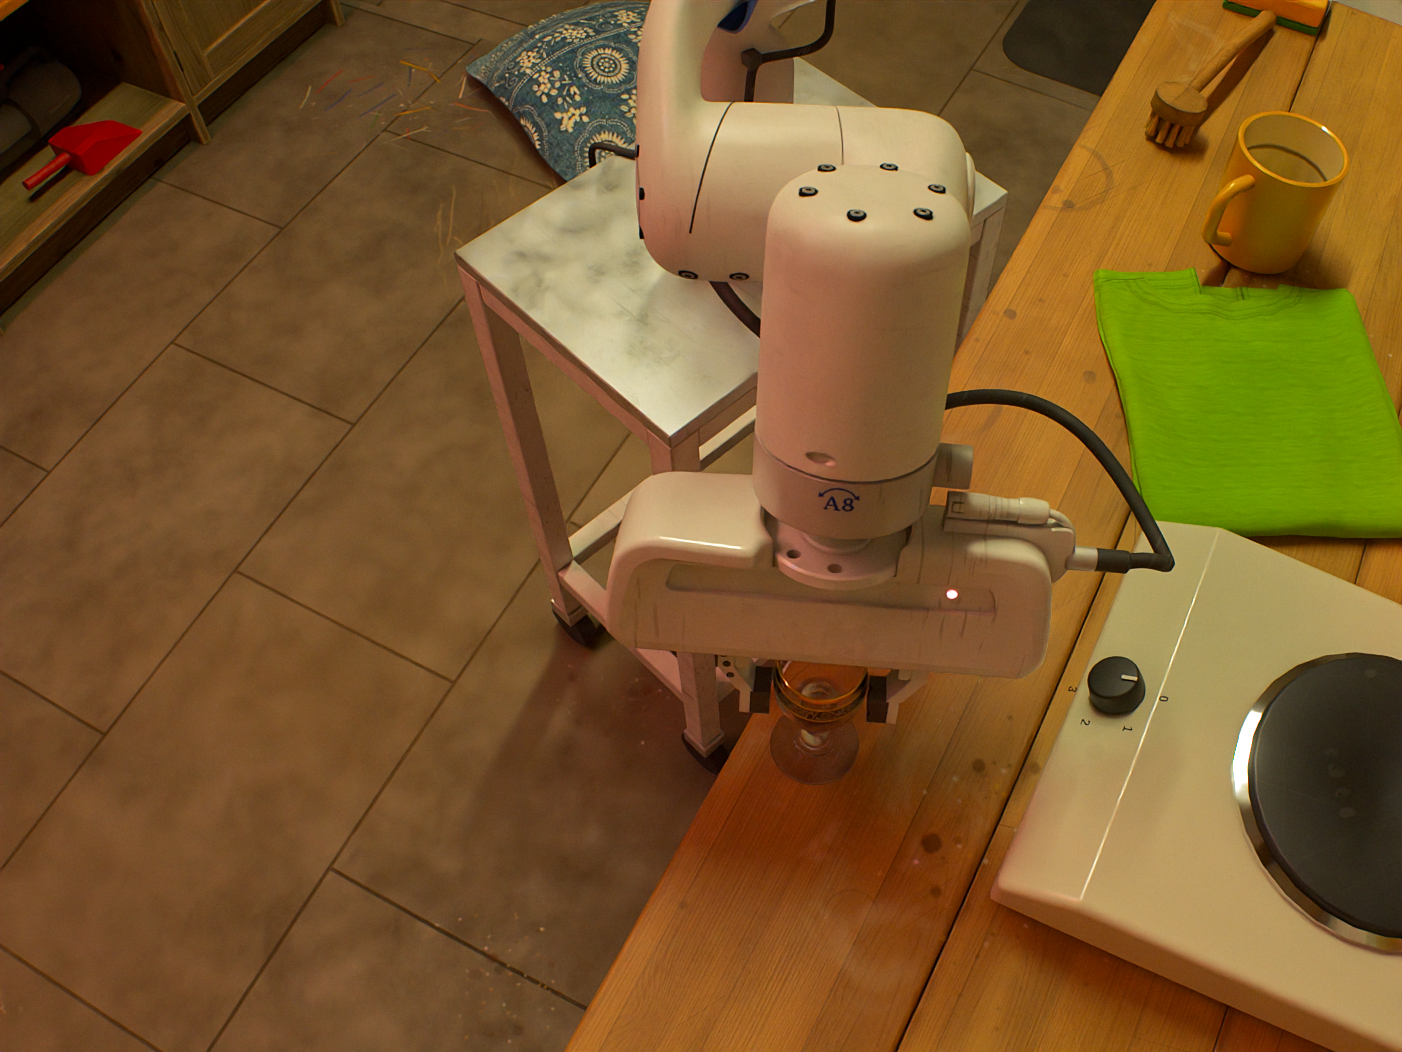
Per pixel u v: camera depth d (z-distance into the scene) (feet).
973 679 2.321
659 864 5.094
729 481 1.777
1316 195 2.671
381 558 5.758
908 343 1.426
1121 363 2.675
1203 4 3.495
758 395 1.573
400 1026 4.686
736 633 1.805
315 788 5.163
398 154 7.187
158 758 5.180
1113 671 2.112
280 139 7.226
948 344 1.484
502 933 4.904
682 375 3.310
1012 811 2.192
